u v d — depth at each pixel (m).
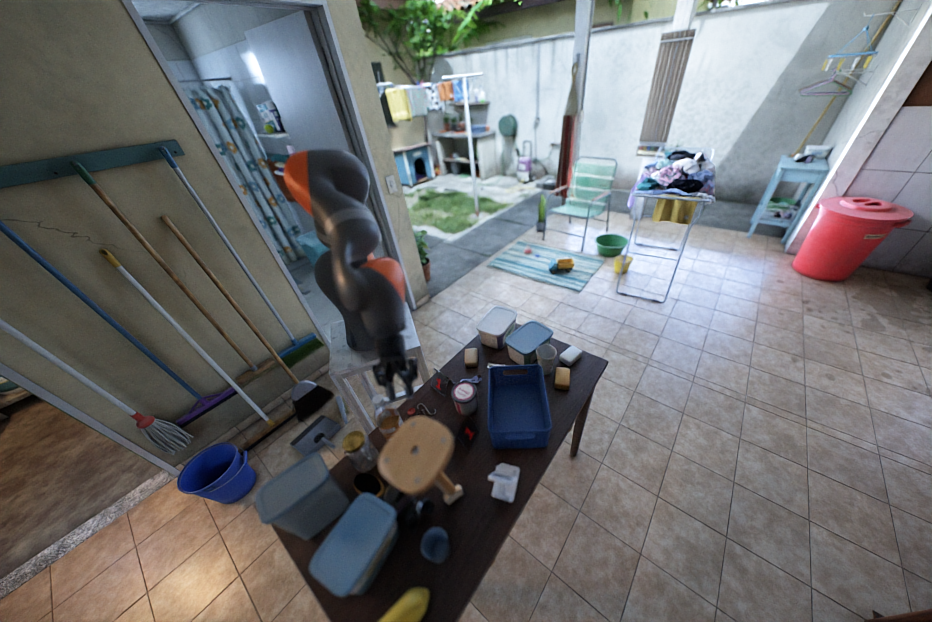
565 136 4.047
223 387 1.858
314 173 0.794
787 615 1.182
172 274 1.465
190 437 1.808
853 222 2.470
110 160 1.235
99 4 1.110
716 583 1.268
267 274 1.841
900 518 1.391
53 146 1.133
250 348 1.905
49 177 1.138
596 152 5.189
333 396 2.158
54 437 2.112
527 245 3.623
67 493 1.791
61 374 1.333
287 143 2.843
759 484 1.544
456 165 6.794
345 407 2.095
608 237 3.613
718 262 3.202
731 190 4.376
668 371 2.143
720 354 2.227
